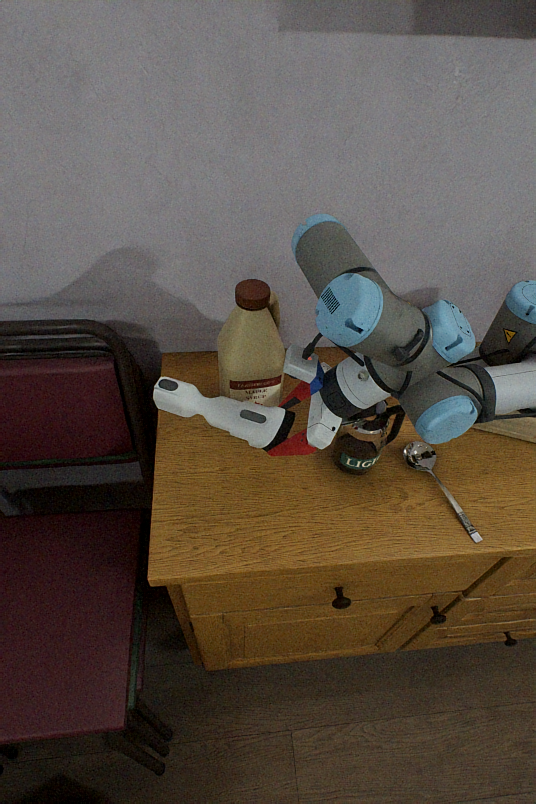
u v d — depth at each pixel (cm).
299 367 51.6
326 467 73.9
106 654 76.3
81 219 67.6
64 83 54.8
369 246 75.9
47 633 78.2
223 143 61.6
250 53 54.3
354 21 52.9
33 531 89.7
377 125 61.7
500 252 79.3
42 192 64.2
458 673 129.8
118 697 73.4
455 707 124.5
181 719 120.0
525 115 62.6
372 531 67.2
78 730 70.1
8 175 62.0
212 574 62.3
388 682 127.6
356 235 74.1
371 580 73.4
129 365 72.7
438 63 56.9
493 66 57.8
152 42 52.6
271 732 119.1
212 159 63.0
